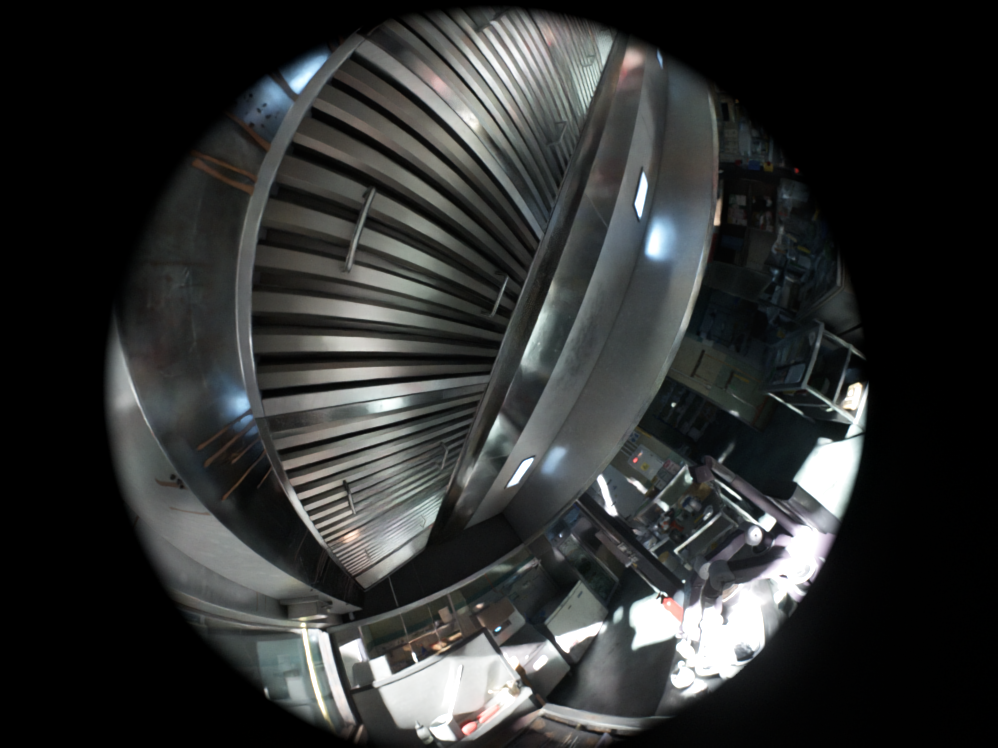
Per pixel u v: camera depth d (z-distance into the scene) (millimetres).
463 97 94
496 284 403
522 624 1415
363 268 179
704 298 3477
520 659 884
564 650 984
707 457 433
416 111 86
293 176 66
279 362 155
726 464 1702
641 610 1031
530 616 1767
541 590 2243
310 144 55
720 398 1741
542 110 159
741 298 2092
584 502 1541
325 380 205
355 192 119
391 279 215
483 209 251
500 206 273
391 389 304
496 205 269
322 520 278
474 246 327
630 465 2932
